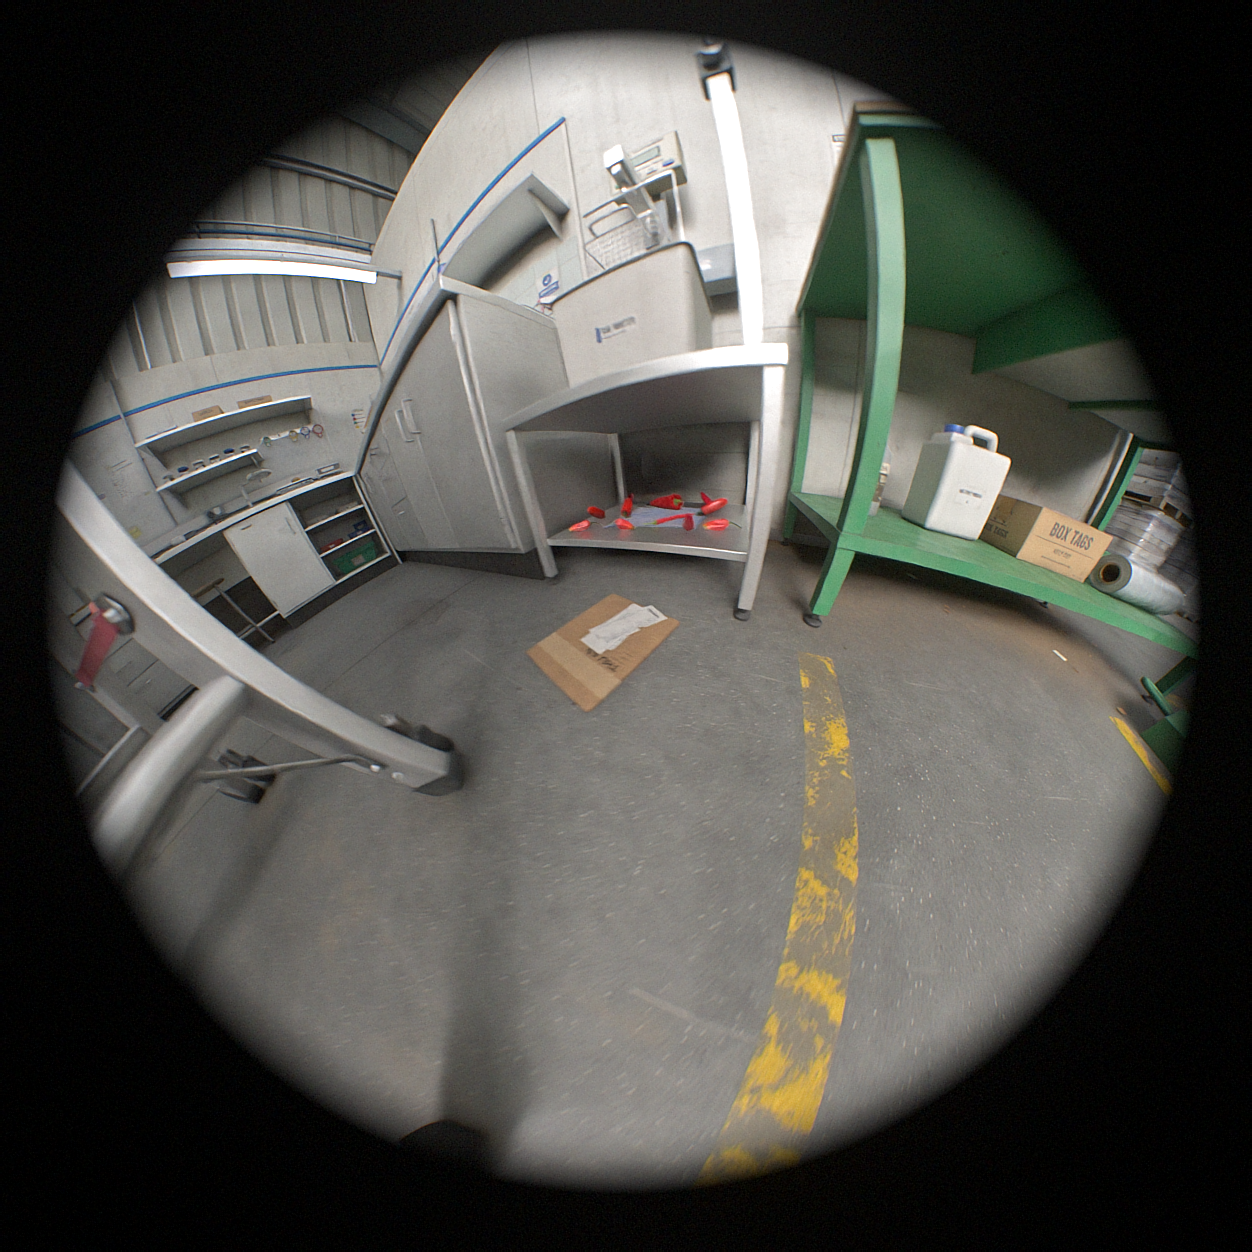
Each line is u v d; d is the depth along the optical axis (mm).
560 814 219
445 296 216
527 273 474
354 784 215
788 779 211
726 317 435
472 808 219
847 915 79
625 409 456
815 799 183
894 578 517
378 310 688
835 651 353
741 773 233
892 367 125
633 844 187
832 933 72
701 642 435
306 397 636
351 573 1213
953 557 193
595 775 259
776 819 179
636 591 620
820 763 214
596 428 662
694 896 136
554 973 83
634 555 831
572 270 443
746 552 411
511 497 569
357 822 169
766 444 266
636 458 920
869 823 138
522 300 570
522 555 727
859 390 389
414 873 140
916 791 136
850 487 260
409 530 1043
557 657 439
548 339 469
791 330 379
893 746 191
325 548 1028
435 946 82
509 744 300
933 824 99
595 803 229
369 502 1198
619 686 376
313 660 529
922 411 305
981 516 208
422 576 1086
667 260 174
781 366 191
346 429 1096
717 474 812
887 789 156
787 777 214
